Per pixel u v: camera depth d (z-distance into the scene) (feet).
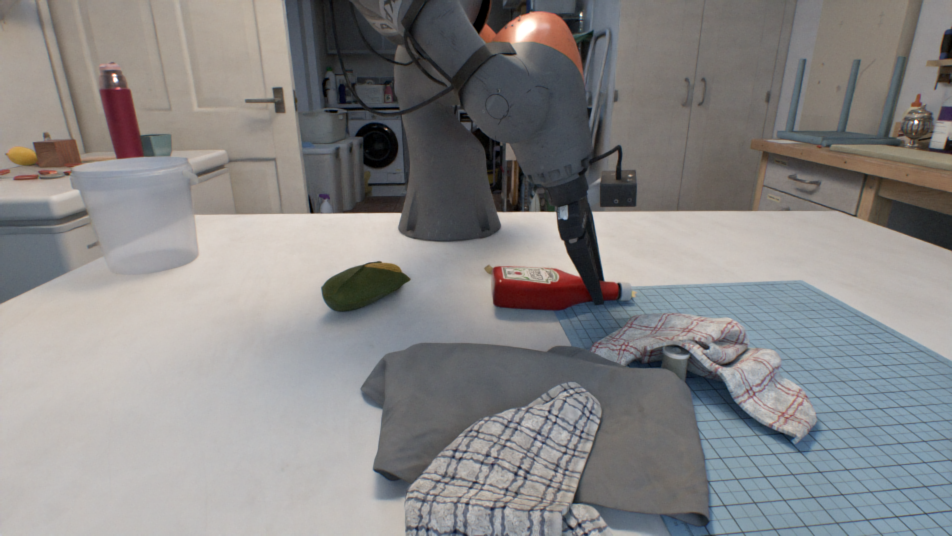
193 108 6.582
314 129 14.117
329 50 18.081
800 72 6.064
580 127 2.009
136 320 2.289
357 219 4.046
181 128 6.671
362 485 1.332
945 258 3.070
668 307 2.381
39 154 5.043
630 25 8.359
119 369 1.884
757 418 1.509
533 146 2.017
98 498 1.280
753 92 8.802
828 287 2.630
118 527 1.194
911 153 4.514
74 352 2.006
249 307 2.425
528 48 1.839
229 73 6.435
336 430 1.548
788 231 3.662
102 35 6.269
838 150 5.078
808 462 1.384
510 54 1.820
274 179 6.948
